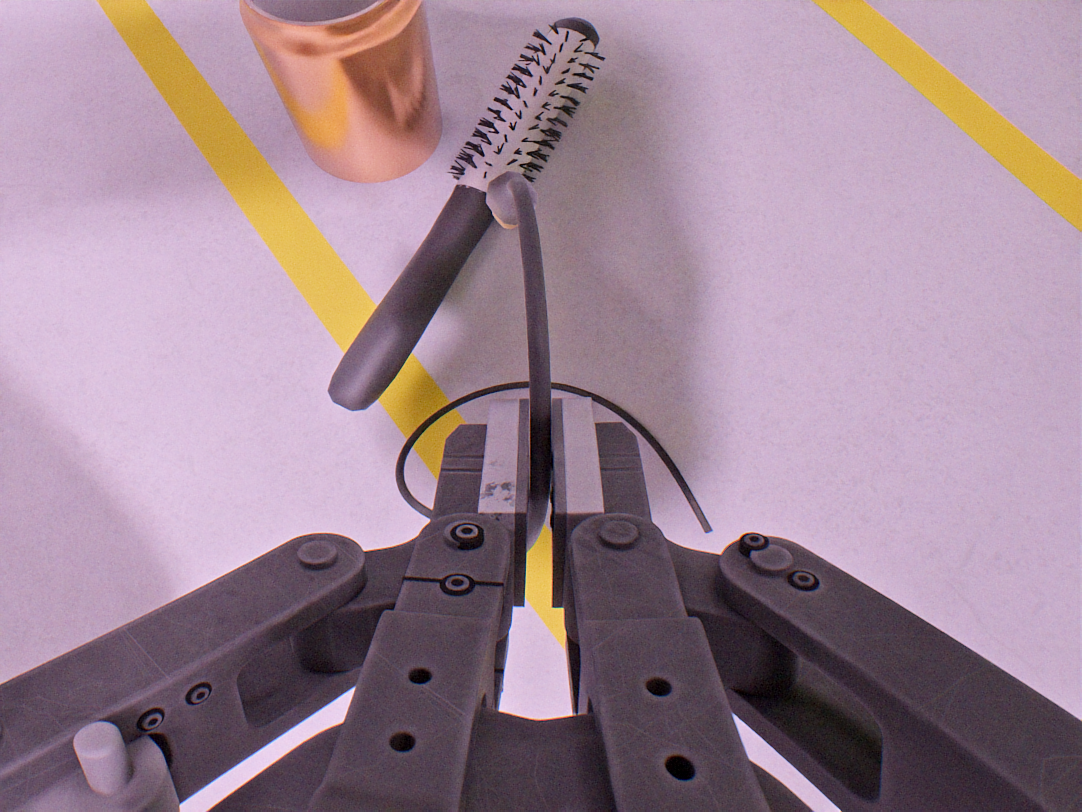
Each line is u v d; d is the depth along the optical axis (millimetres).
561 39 431
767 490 329
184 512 380
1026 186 370
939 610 288
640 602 88
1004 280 349
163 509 382
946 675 71
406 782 64
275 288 433
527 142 413
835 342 356
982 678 70
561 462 122
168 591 360
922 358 341
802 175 403
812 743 82
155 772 78
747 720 88
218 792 306
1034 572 288
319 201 454
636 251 403
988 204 370
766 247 388
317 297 425
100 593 364
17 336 447
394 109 383
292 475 380
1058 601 282
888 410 334
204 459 392
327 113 381
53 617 361
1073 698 268
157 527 378
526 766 69
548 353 139
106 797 75
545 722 75
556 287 403
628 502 114
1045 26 412
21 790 73
